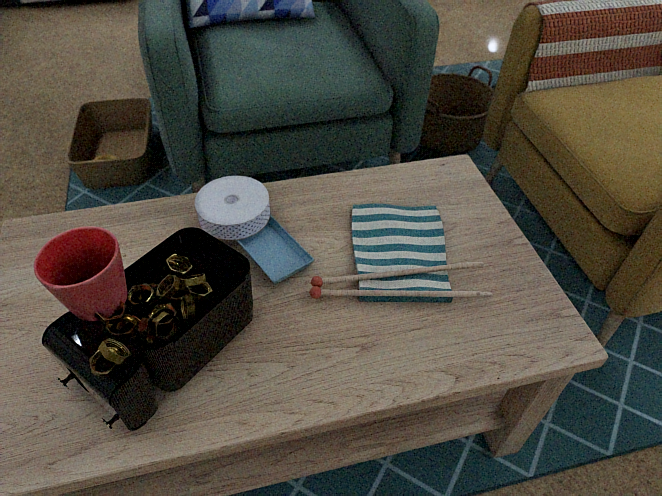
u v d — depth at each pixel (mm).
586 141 1266
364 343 861
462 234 1037
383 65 1538
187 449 736
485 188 1134
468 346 861
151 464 723
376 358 842
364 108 1442
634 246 1121
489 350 857
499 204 1100
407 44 1377
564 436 1206
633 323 1426
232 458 1017
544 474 1147
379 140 1575
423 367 833
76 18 2634
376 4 1520
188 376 797
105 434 748
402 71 1435
